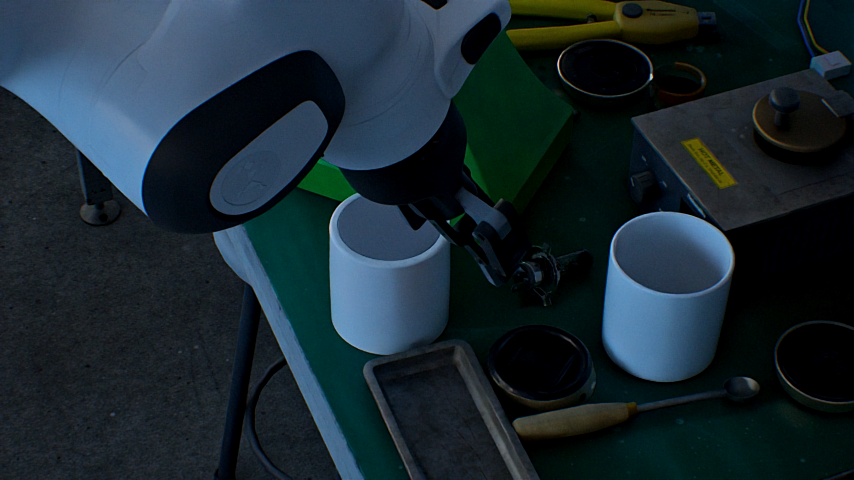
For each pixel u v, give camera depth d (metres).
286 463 2.203
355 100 0.868
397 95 0.877
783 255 1.310
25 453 2.208
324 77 0.822
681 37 1.562
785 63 1.551
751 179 1.302
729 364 1.279
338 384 1.261
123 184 0.823
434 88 0.903
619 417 1.223
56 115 0.853
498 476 1.195
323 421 1.278
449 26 0.913
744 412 1.244
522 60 1.400
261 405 2.275
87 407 2.268
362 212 1.260
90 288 2.431
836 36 1.583
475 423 1.231
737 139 1.337
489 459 1.207
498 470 1.199
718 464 1.208
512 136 1.371
